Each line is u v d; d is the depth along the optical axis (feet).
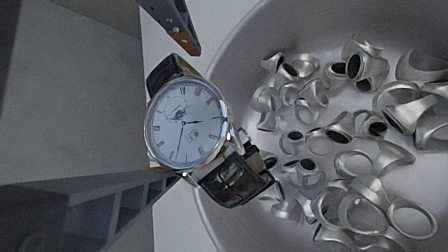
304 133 0.697
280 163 0.745
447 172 0.461
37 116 1.870
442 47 0.470
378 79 0.532
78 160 1.920
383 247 0.492
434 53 0.489
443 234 0.442
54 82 2.077
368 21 0.560
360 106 0.592
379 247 0.518
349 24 0.596
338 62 0.587
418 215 0.482
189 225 1.111
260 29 0.631
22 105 1.838
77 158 1.922
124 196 0.260
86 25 2.591
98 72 2.419
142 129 2.463
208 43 1.227
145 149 2.379
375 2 0.478
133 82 2.668
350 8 0.531
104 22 2.744
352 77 0.536
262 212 0.730
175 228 1.198
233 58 0.694
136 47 2.957
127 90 2.561
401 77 0.492
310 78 0.710
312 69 0.679
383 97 0.558
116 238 0.213
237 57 0.697
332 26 0.623
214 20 1.215
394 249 0.480
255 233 0.638
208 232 0.581
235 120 0.833
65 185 0.180
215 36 1.186
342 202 0.456
